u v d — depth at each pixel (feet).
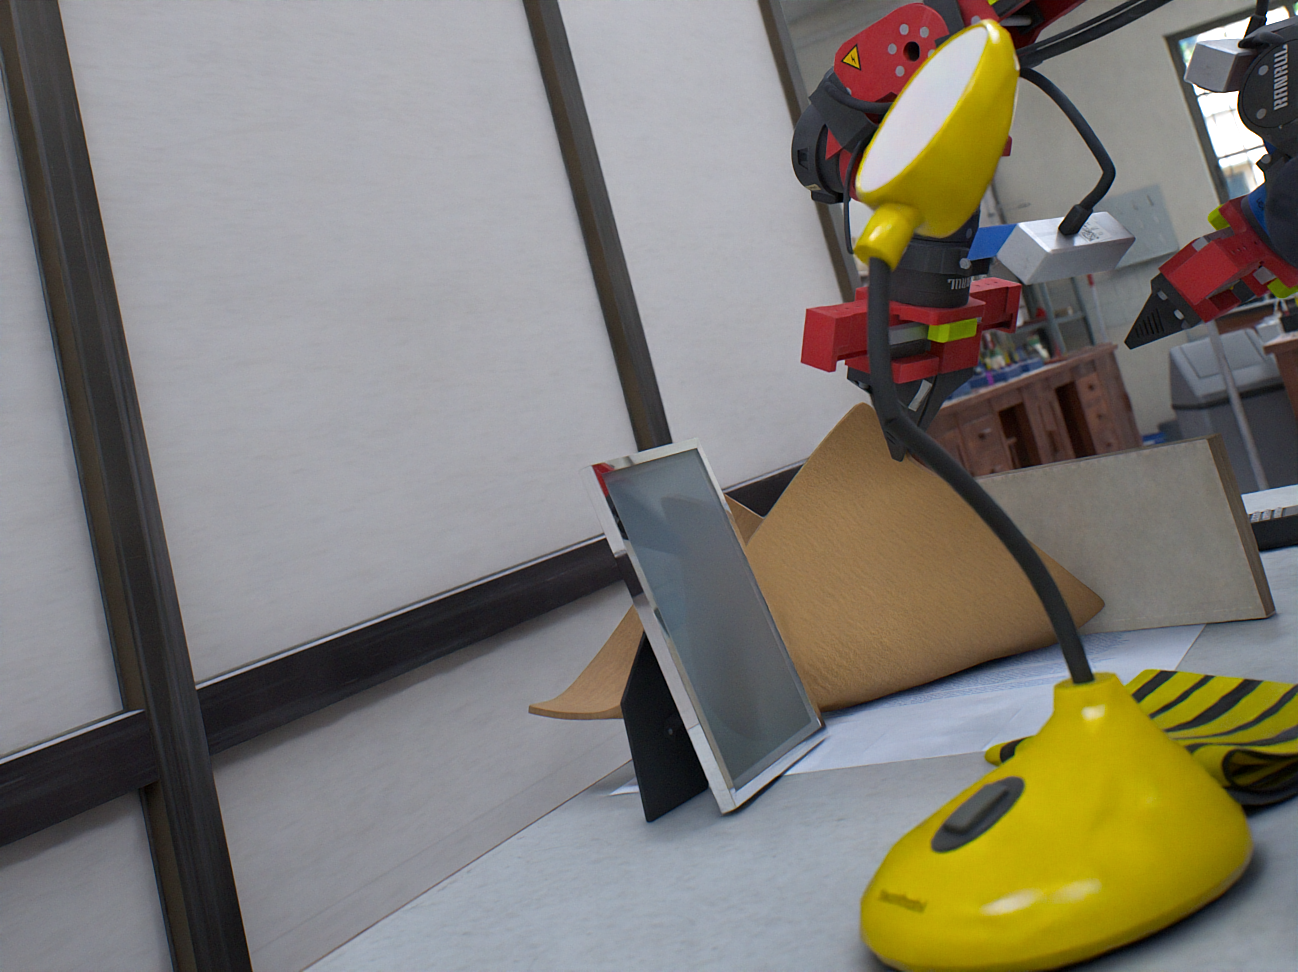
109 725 4.386
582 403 7.167
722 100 9.605
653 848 2.417
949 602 3.010
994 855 1.651
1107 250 2.802
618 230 7.967
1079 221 2.716
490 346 6.685
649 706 2.655
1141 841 1.630
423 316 6.349
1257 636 2.800
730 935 1.935
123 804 4.443
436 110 6.894
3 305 4.623
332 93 6.294
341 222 6.088
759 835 2.341
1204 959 1.524
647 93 8.745
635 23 8.893
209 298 5.352
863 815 2.307
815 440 9.217
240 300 5.478
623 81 8.538
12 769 4.093
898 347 2.964
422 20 7.022
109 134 5.194
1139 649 2.930
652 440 7.433
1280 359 18.095
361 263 6.114
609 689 3.053
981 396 21.491
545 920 2.189
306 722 5.129
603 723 6.534
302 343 5.681
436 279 6.503
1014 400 23.060
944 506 3.061
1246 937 1.550
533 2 7.838
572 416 7.062
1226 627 2.934
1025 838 1.657
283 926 4.790
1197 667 2.685
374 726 5.389
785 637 2.900
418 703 5.613
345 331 5.906
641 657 2.677
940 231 1.916
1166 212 32.261
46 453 4.590
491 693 5.976
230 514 5.128
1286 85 2.740
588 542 6.746
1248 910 1.614
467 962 2.091
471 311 6.646
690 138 9.042
